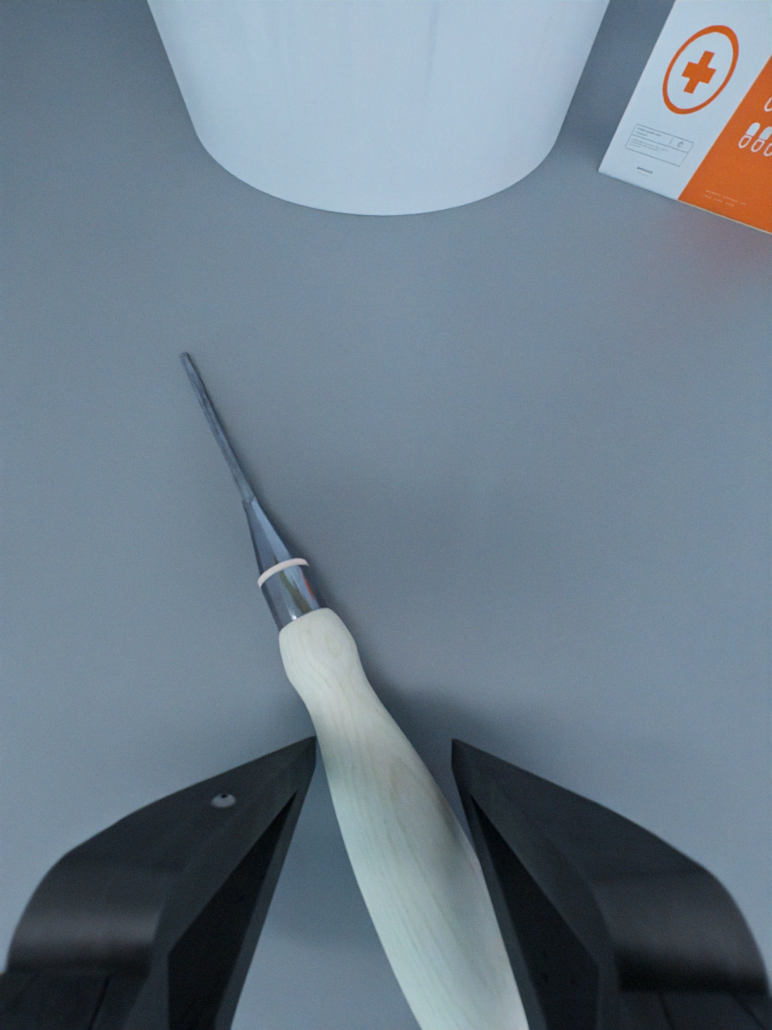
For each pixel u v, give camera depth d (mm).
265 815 85
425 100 183
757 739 134
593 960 74
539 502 165
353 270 213
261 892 84
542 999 68
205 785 83
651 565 156
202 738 132
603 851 61
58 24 307
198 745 131
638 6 334
